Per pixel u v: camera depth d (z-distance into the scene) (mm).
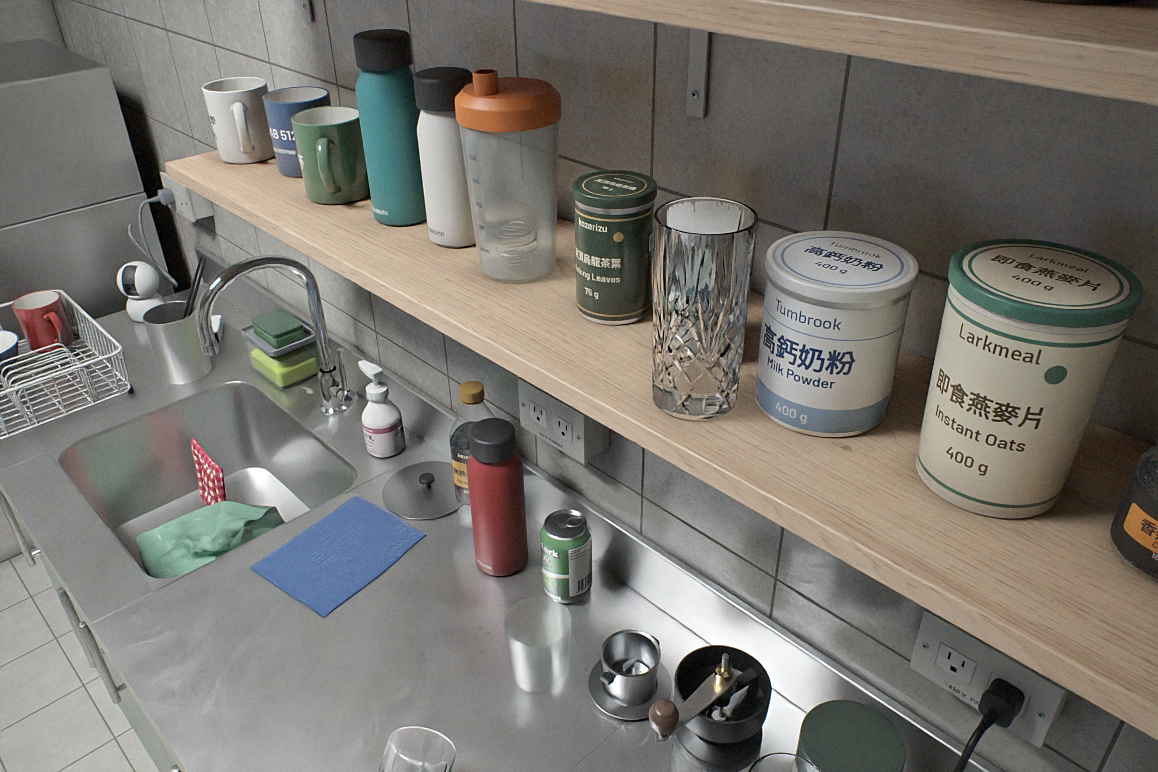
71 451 1464
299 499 1621
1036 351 493
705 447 629
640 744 971
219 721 1005
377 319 1446
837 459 615
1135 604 498
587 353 744
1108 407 640
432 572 1201
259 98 1154
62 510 1323
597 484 1160
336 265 926
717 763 859
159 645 1100
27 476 1395
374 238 961
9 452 1450
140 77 1817
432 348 1347
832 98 706
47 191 1752
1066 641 476
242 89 1203
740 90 766
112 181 1829
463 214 914
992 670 748
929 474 581
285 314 1621
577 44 886
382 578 1193
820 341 598
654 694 1025
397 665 1068
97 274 1877
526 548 1200
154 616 1141
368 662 1073
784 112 743
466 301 829
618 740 976
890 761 798
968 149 643
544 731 987
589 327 782
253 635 1112
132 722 1816
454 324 796
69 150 1752
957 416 543
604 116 897
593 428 1070
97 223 1839
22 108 1670
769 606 1000
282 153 1118
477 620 1127
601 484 1153
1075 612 493
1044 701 721
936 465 572
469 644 1094
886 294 576
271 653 1087
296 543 1252
